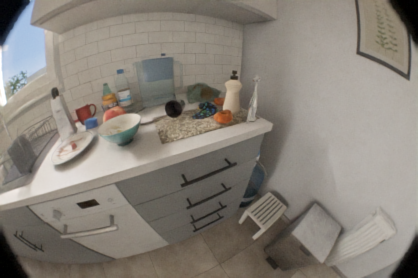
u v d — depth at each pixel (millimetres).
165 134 380
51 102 249
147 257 648
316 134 586
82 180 209
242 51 877
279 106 770
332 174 523
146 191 347
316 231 439
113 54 499
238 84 453
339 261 317
